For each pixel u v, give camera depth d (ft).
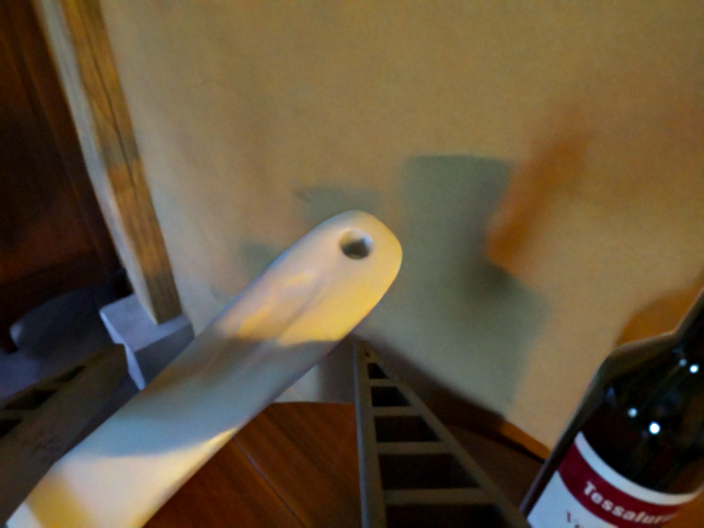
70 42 2.667
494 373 1.497
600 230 1.044
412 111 1.302
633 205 0.969
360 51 1.352
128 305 4.290
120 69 2.848
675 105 0.841
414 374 1.841
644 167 0.923
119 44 2.694
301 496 1.300
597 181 1.004
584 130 0.980
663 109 0.858
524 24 0.980
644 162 0.919
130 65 2.700
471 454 1.412
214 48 1.938
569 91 0.970
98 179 3.341
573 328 1.205
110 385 0.430
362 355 0.424
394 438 0.332
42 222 4.495
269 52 1.673
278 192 2.039
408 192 1.447
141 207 3.462
